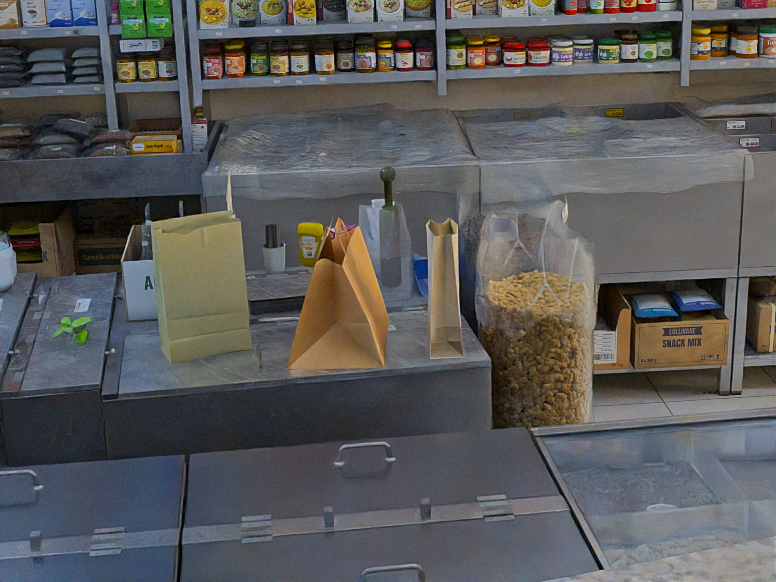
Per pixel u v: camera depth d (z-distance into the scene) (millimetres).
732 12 4683
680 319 4357
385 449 2336
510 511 2094
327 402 2834
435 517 2085
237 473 2262
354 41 4967
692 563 1602
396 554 1977
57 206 4797
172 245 2825
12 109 4990
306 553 1989
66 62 4735
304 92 5024
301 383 2809
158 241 2809
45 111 4999
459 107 5073
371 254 3430
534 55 4715
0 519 2125
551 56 4756
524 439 2356
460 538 2018
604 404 4412
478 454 2303
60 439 2761
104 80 4654
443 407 2886
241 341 2956
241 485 2217
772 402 4378
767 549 1628
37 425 2741
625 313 4258
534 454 2295
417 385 2857
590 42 4755
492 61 4772
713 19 4688
